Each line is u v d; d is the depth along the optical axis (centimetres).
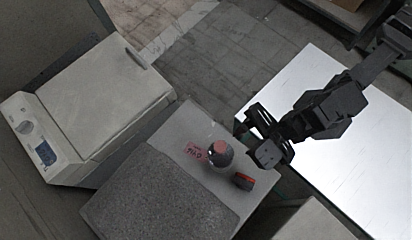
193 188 73.8
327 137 87.8
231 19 210.1
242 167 83.9
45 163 83.0
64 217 84.5
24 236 62.8
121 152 103.8
